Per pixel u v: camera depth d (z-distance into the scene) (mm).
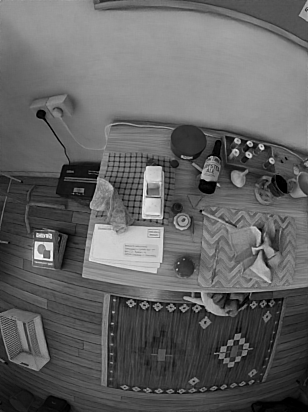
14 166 1183
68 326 1127
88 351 1077
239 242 524
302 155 602
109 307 1164
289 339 1041
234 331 1100
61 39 277
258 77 343
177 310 1156
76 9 199
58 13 198
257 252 511
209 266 511
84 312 1155
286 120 464
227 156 589
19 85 412
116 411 912
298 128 477
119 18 238
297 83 305
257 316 1118
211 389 967
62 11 195
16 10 147
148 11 220
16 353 943
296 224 537
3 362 959
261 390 915
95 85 462
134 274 513
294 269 501
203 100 489
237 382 969
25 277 1206
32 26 212
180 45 307
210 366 1032
